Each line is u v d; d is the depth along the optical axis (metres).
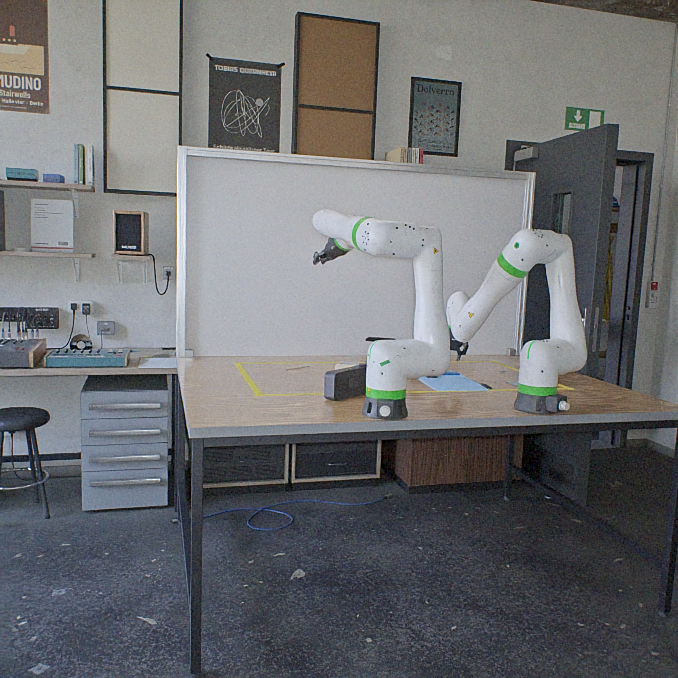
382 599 2.693
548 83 4.436
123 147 3.726
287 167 3.286
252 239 3.289
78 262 3.805
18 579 2.737
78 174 3.584
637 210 4.789
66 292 3.815
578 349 2.467
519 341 3.723
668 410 2.510
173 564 2.916
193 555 2.095
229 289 3.292
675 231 4.755
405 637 2.435
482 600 2.715
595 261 3.508
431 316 2.296
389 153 4.113
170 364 3.428
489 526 3.454
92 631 2.395
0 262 3.703
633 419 2.456
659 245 4.840
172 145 3.793
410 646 2.381
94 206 3.793
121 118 3.703
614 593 2.812
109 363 3.299
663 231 4.833
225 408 2.280
